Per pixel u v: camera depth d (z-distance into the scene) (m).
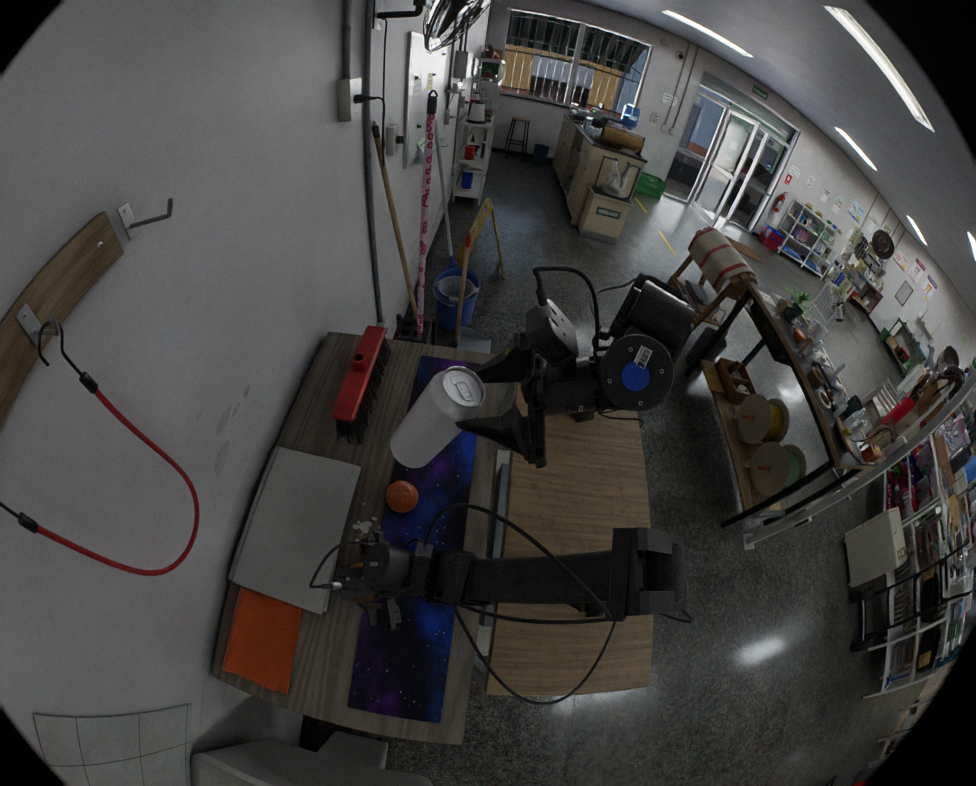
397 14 0.570
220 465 0.522
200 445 0.462
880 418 1.436
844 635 0.920
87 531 0.214
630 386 0.254
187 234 0.350
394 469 0.710
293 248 0.667
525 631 0.558
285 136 0.494
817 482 1.699
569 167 3.571
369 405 0.776
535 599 0.311
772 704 0.799
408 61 0.944
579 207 3.160
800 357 1.143
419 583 0.396
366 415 0.759
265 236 0.550
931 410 0.765
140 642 0.255
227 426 0.539
